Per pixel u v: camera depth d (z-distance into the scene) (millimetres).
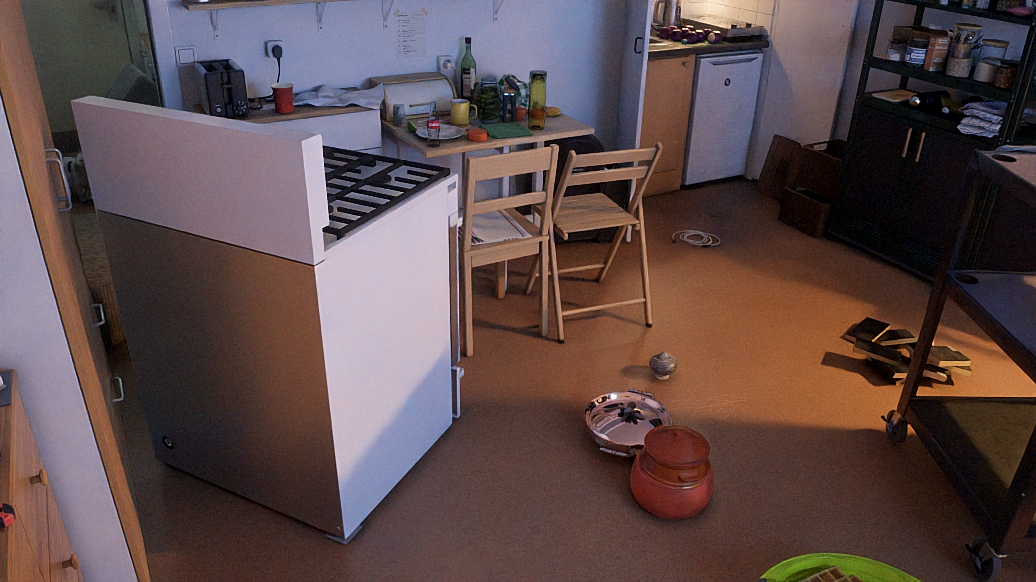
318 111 3200
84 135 2015
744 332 3371
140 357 2323
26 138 1424
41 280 1490
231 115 3071
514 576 2168
